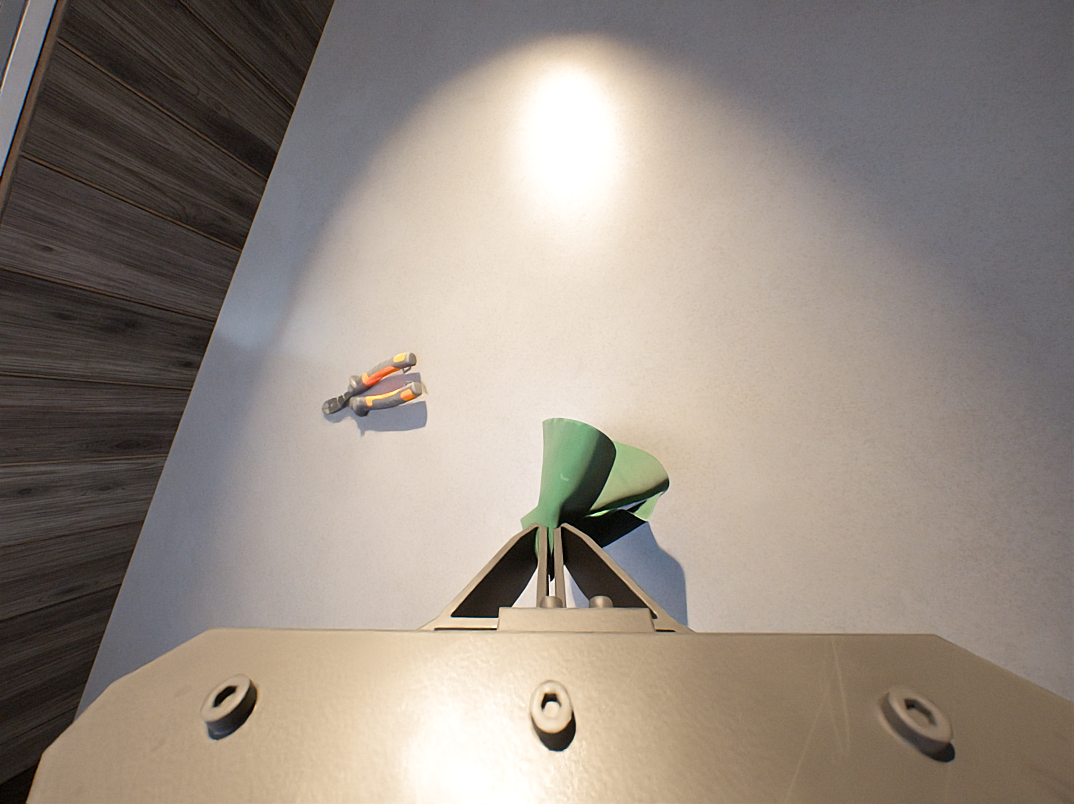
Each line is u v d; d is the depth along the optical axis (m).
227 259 0.812
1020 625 0.271
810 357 0.330
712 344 0.358
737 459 0.343
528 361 0.422
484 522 0.424
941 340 0.300
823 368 0.326
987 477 0.284
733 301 0.355
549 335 0.416
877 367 0.313
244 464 0.568
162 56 0.612
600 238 0.404
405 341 0.483
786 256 0.342
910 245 0.312
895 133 0.321
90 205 0.606
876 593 0.301
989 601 0.278
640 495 0.220
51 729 0.866
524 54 0.456
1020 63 0.296
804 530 0.321
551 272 0.421
